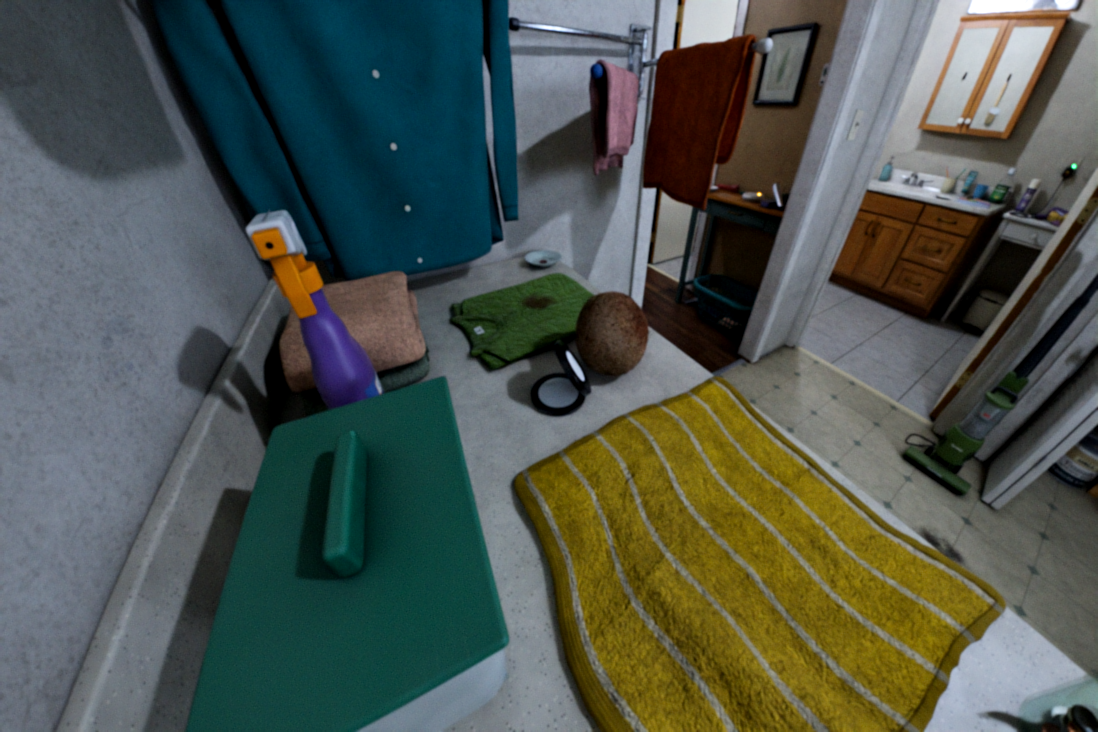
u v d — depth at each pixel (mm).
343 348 296
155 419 249
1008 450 1272
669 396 445
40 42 204
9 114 175
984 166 2164
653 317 2446
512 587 266
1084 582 973
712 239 2457
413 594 146
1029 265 2092
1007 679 203
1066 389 1103
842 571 262
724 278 2400
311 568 154
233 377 343
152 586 187
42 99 201
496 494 332
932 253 2233
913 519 1204
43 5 209
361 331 405
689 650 222
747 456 358
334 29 420
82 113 237
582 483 328
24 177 181
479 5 492
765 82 1802
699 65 603
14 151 176
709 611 239
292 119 440
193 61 362
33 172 187
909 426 1581
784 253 1622
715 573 265
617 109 588
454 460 205
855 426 1589
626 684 211
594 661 221
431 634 135
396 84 495
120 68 291
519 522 309
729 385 449
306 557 158
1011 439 1303
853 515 300
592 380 472
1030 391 1194
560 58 687
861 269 2672
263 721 110
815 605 244
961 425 1249
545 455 370
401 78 494
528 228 846
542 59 672
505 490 336
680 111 670
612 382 469
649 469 342
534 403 427
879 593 248
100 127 254
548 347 528
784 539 285
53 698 130
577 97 746
